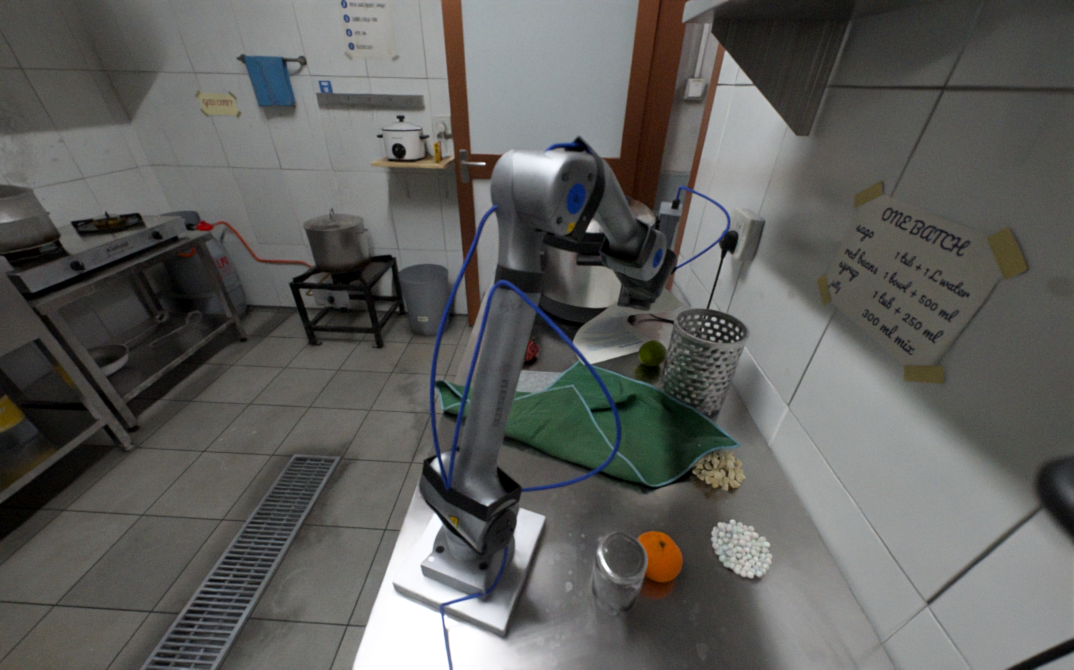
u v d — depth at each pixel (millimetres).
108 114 2084
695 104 2020
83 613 1186
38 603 1207
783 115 625
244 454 1695
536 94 1895
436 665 433
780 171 721
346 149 2211
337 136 2177
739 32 573
